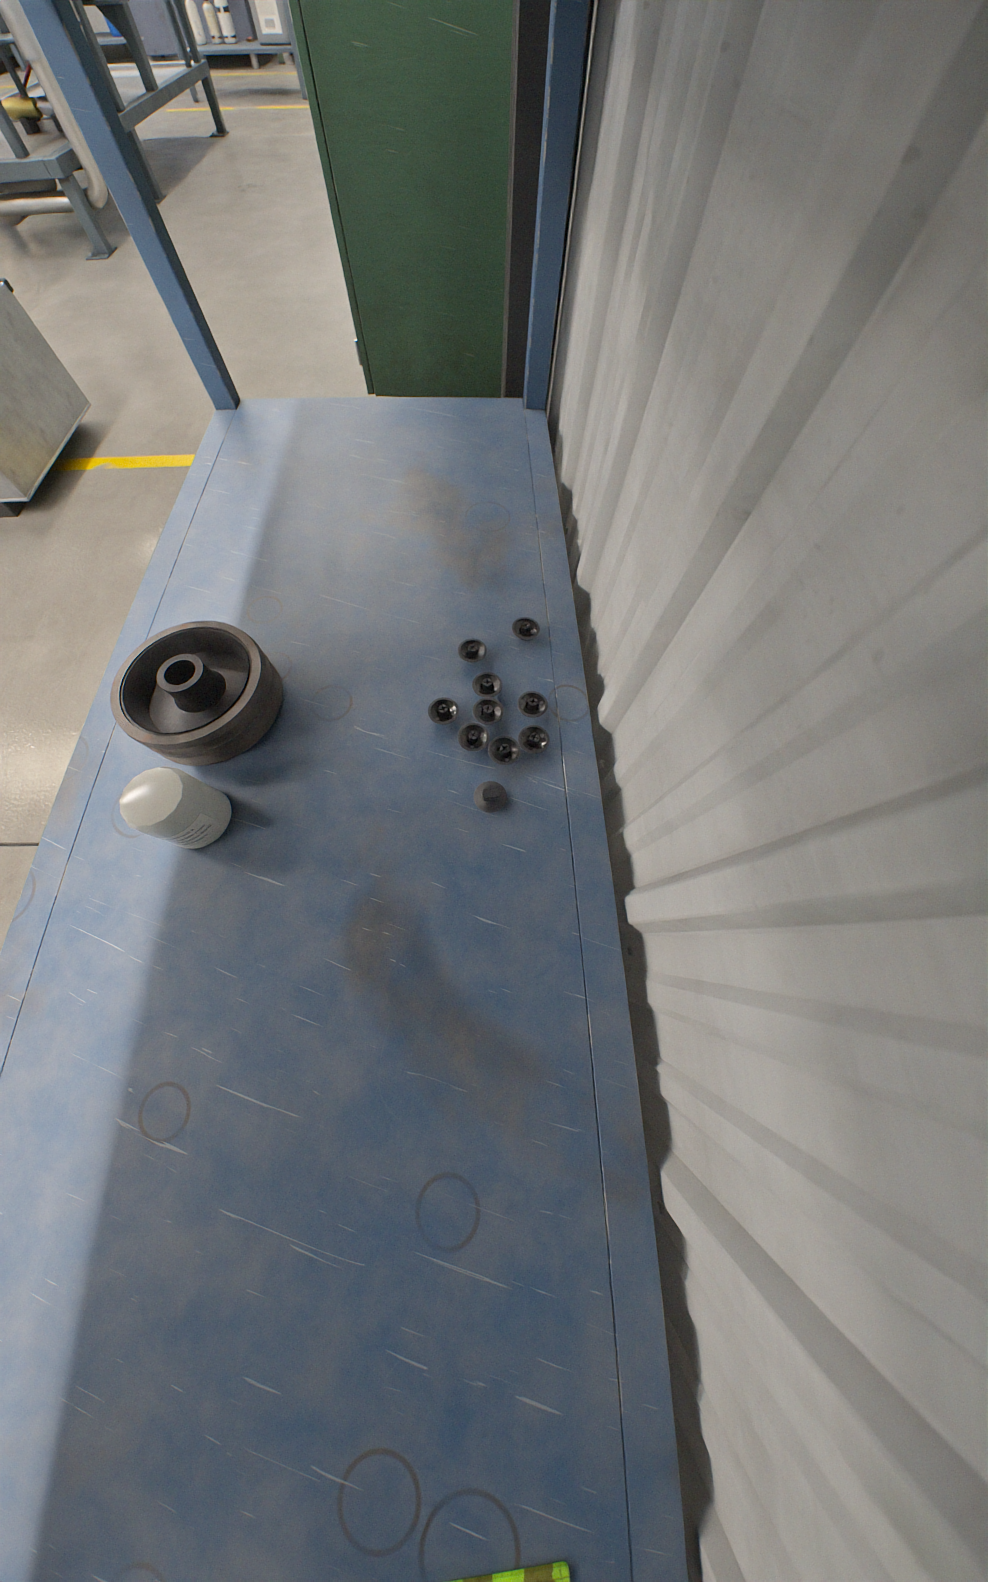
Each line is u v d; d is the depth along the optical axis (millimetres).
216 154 2228
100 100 501
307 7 578
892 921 183
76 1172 368
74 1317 327
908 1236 166
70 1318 326
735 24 237
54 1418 300
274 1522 282
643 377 418
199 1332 327
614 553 541
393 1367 323
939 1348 152
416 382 1052
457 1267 350
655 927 426
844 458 197
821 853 202
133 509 1009
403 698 578
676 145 334
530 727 547
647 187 403
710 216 304
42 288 1511
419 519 721
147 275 1551
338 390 1229
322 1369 321
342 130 690
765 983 272
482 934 462
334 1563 274
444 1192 372
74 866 479
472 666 602
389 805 518
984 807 132
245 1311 334
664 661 419
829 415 211
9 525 983
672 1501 291
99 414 1169
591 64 504
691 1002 358
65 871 477
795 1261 236
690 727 370
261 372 1265
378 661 602
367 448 798
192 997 430
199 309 723
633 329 452
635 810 506
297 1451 300
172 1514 281
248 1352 323
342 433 816
